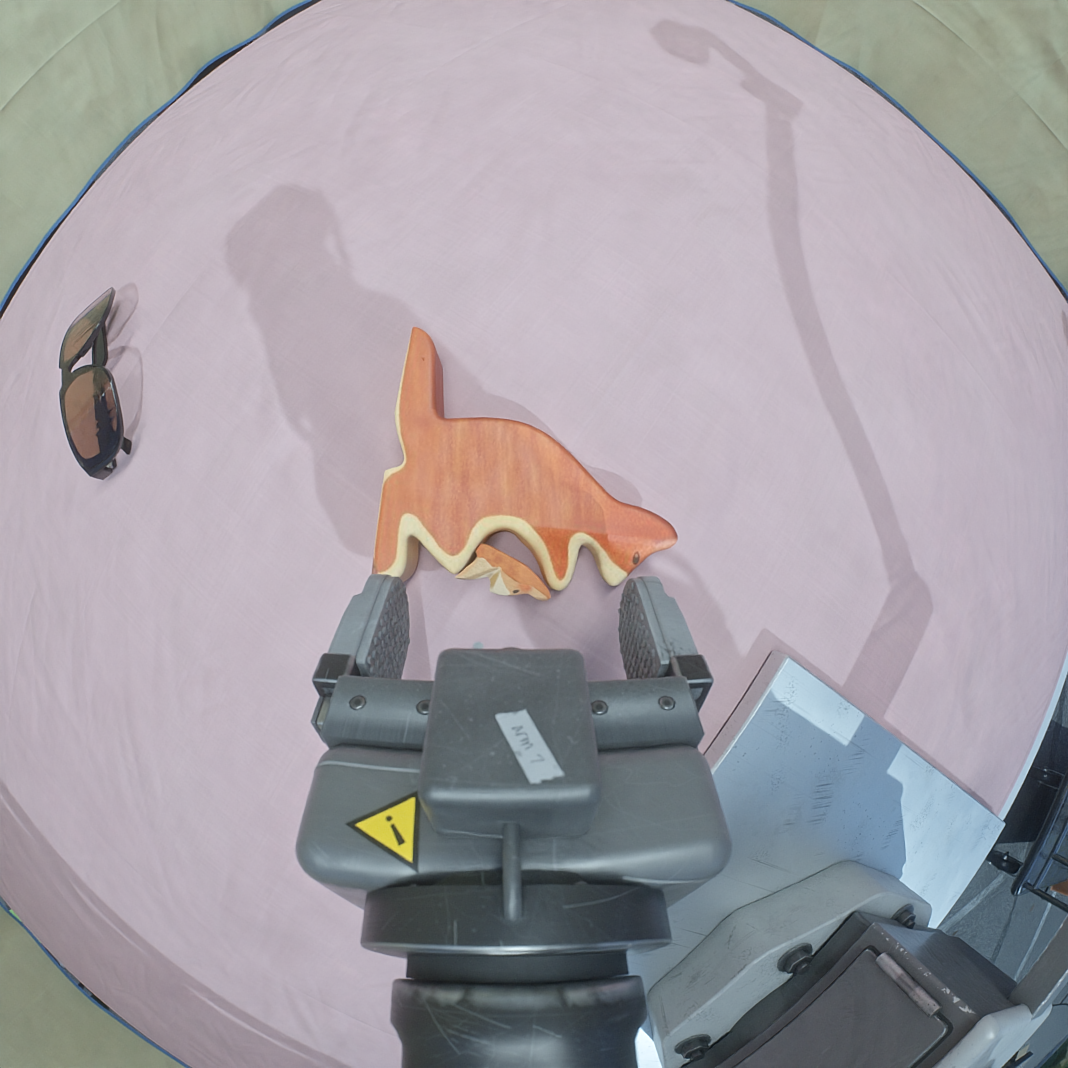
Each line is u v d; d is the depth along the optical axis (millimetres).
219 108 227
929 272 275
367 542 225
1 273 175
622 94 257
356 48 241
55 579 200
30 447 200
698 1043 154
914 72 243
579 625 232
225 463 219
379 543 196
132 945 179
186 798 203
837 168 273
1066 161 179
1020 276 300
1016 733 262
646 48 266
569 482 205
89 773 193
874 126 289
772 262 256
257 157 229
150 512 212
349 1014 199
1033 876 826
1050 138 174
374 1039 198
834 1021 115
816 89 284
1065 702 1197
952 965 109
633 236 247
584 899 60
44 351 204
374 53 242
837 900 185
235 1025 183
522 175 244
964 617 257
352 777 81
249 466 220
